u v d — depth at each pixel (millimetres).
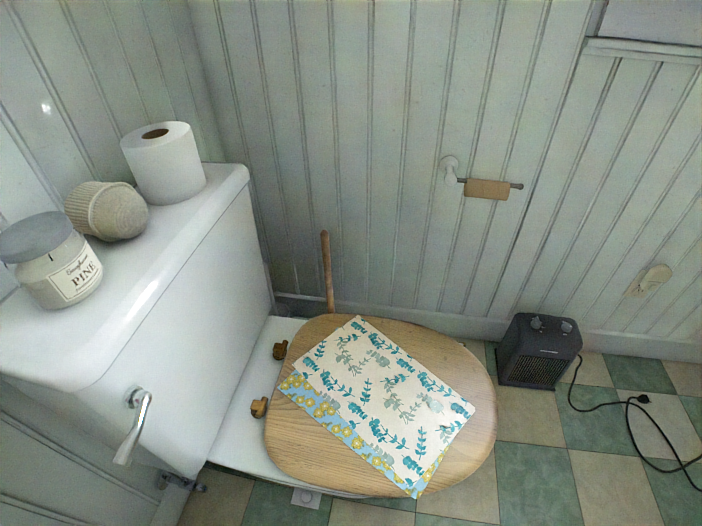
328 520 840
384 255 1072
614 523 798
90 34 476
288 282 1240
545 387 1081
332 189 945
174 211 513
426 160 838
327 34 684
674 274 909
